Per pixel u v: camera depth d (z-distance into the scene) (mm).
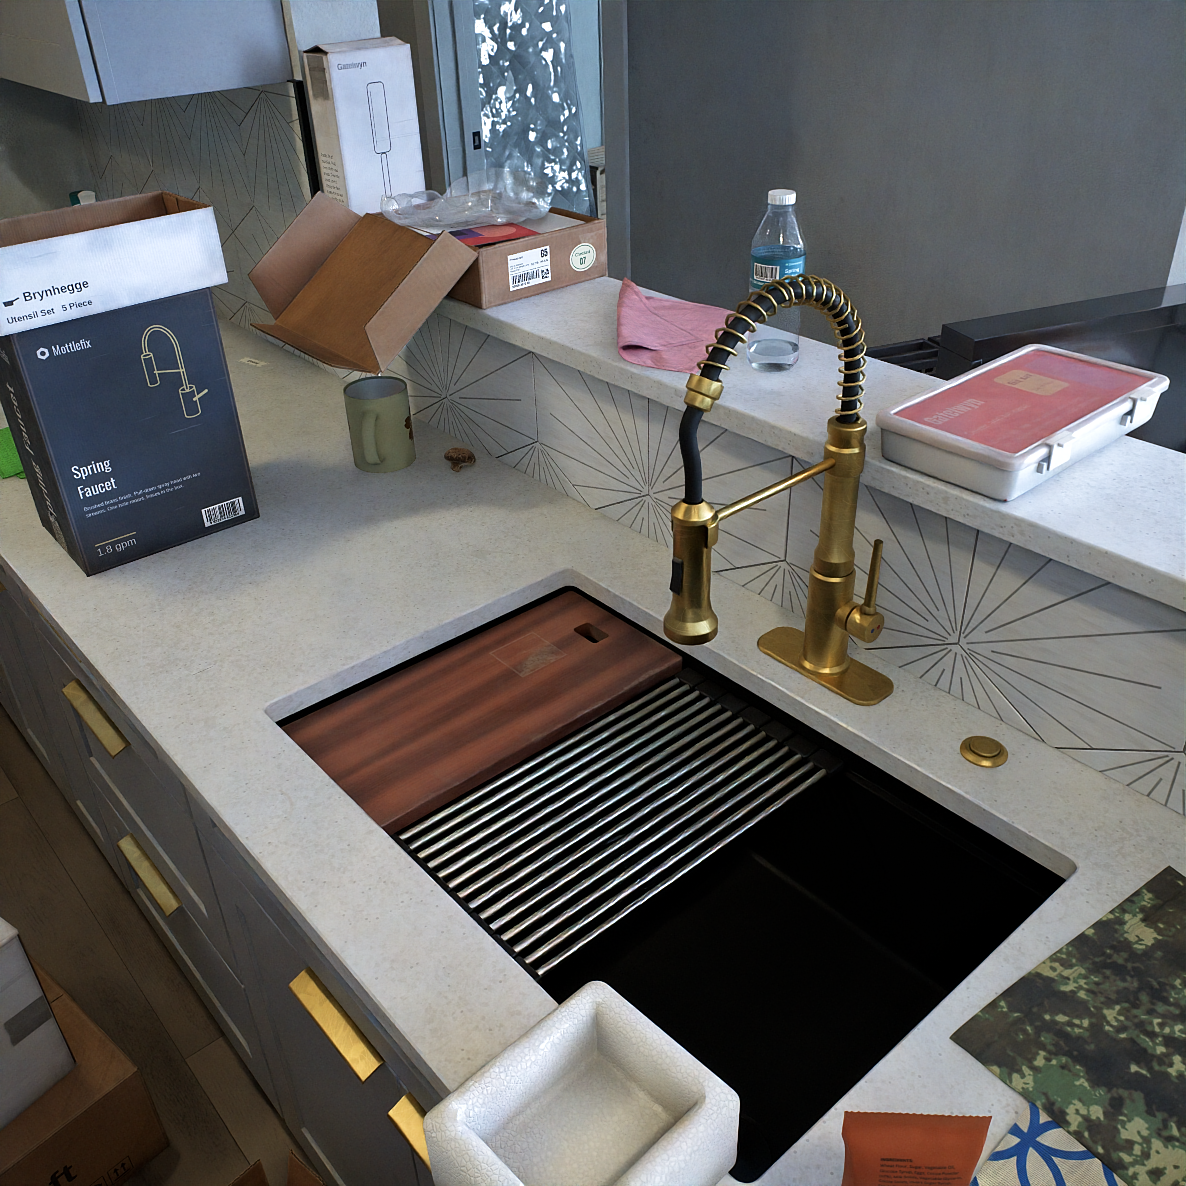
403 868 1013
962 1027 854
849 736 1171
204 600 1415
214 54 1716
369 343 1537
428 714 1261
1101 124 2127
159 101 2224
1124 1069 816
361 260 1657
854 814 1197
